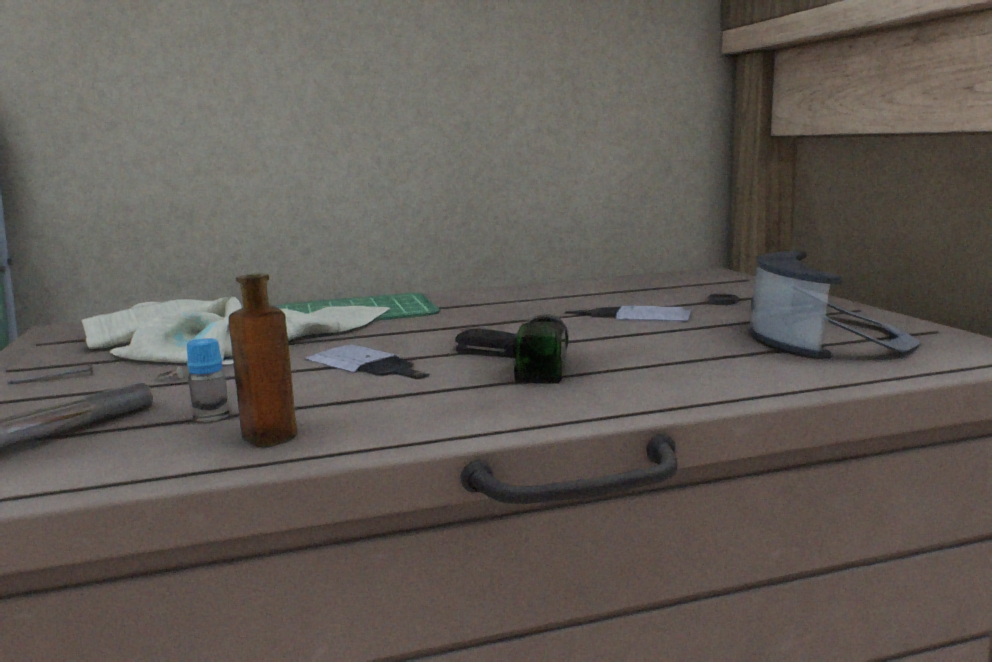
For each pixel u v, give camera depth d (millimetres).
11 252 1022
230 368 702
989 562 669
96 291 1060
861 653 650
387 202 1141
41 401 626
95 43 997
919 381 611
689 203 1276
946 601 665
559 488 480
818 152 1322
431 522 521
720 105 1254
